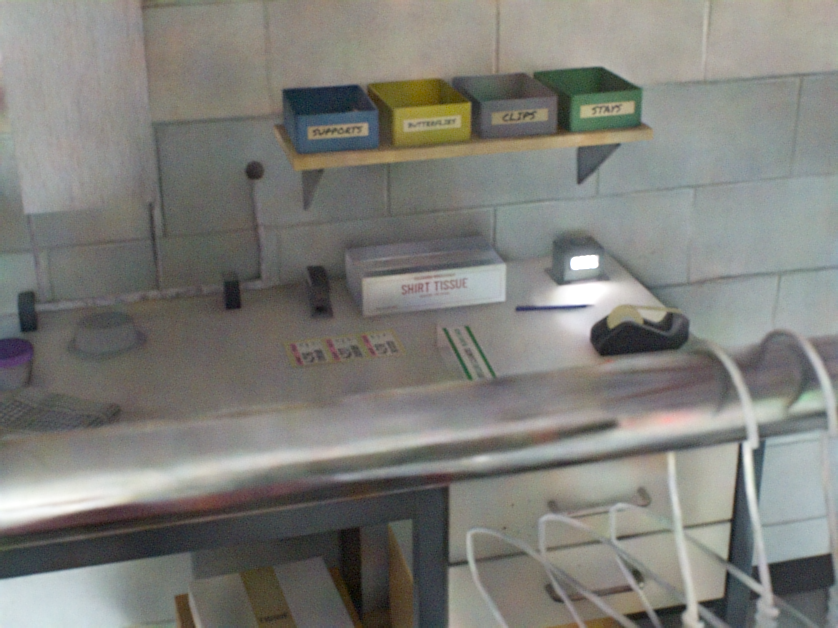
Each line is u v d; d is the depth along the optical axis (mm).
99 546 1778
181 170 2303
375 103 2251
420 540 1901
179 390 2044
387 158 2161
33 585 2551
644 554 2015
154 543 1798
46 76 2026
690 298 2671
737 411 361
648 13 2407
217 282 2401
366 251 2382
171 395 2029
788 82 2535
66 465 322
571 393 352
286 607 2256
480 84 2355
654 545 2013
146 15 2185
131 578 2599
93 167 2123
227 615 2238
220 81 2259
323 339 2205
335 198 2395
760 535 410
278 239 2398
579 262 2399
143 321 2282
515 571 1966
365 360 2134
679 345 2155
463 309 2316
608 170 2512
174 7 2191
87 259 2323
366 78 2322
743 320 2725
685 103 2497
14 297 2317
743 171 2587
